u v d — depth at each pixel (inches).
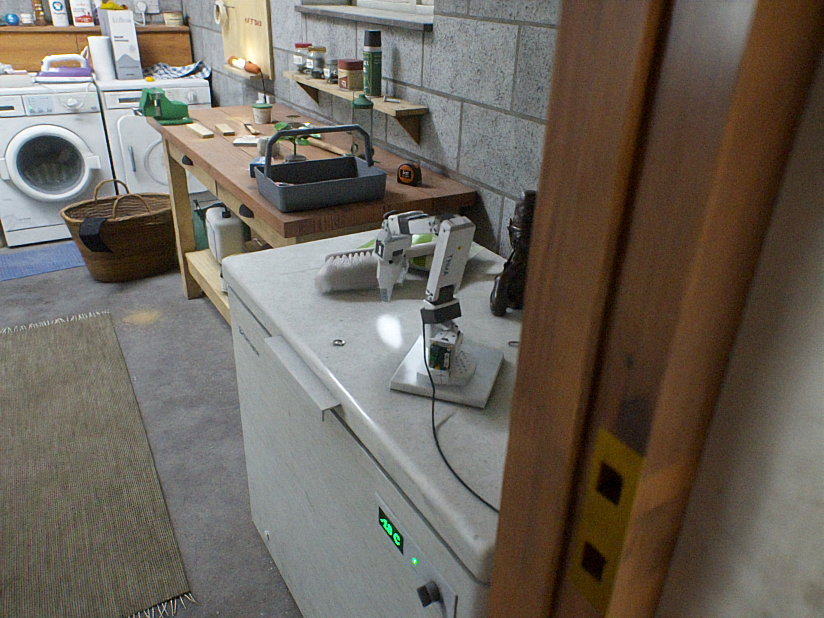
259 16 121.17
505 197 73.26
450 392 40.30
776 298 14.81
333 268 53.24
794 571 15.96
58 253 142.92
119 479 80.77
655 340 14.66
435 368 39.87
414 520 36.13
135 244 128.75
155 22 163.49
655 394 15.00
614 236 14.76
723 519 17.39
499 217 74.98
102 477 81.00
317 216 67.05
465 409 39.86
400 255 45.47
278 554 66.16
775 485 15.87
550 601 20.25
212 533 73.75
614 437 16.40
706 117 12.46
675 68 12.79
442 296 41.23
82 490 78.89
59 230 148.05
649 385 15.09
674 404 15.47
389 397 40.75
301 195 67.42
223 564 69.98
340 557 48.95
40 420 90.45
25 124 136.46
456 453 36.16
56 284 129.51
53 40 148.68
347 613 50.46
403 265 46.05
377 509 40.17
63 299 123.85
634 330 15.12
